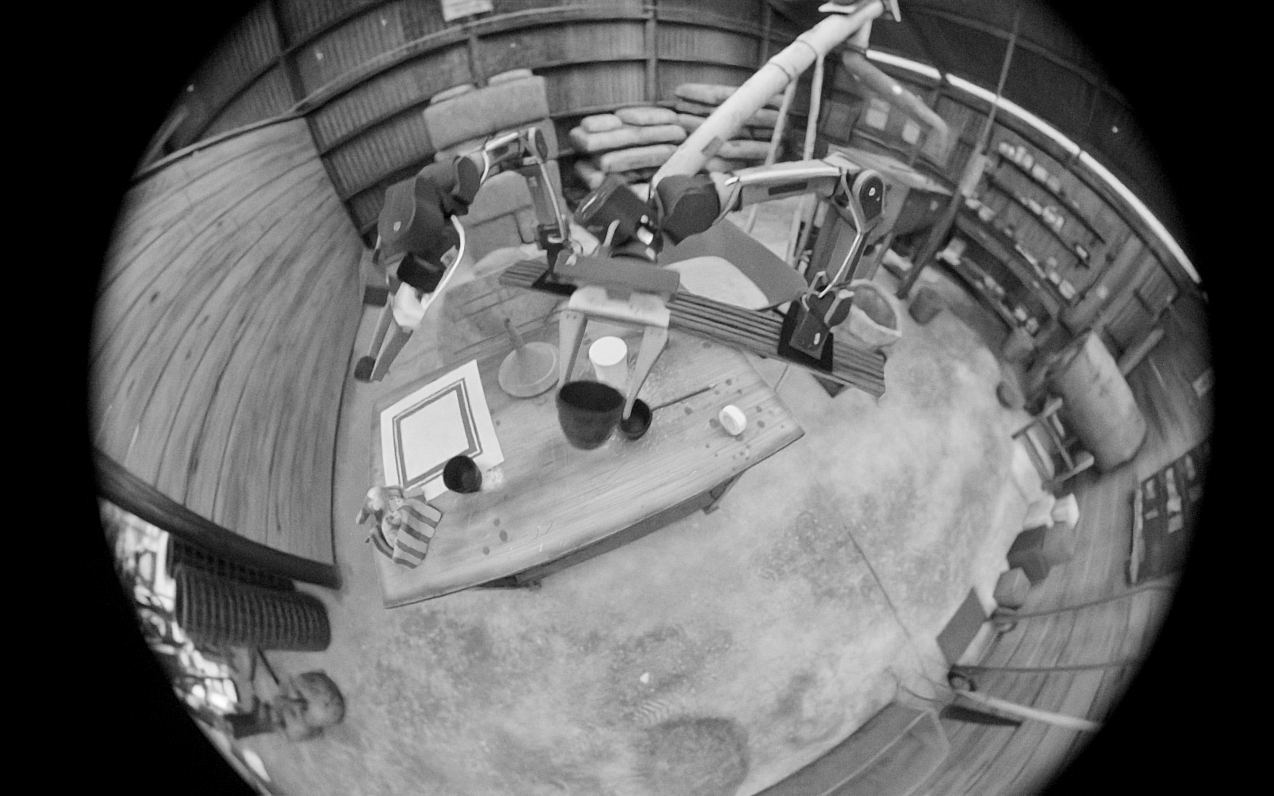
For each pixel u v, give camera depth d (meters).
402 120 1.601
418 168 2.088
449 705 0.715
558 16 1.417
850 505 1.235
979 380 1.629
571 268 0.283
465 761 0.545
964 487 1.203
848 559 1.097
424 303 0.287
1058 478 0.914
